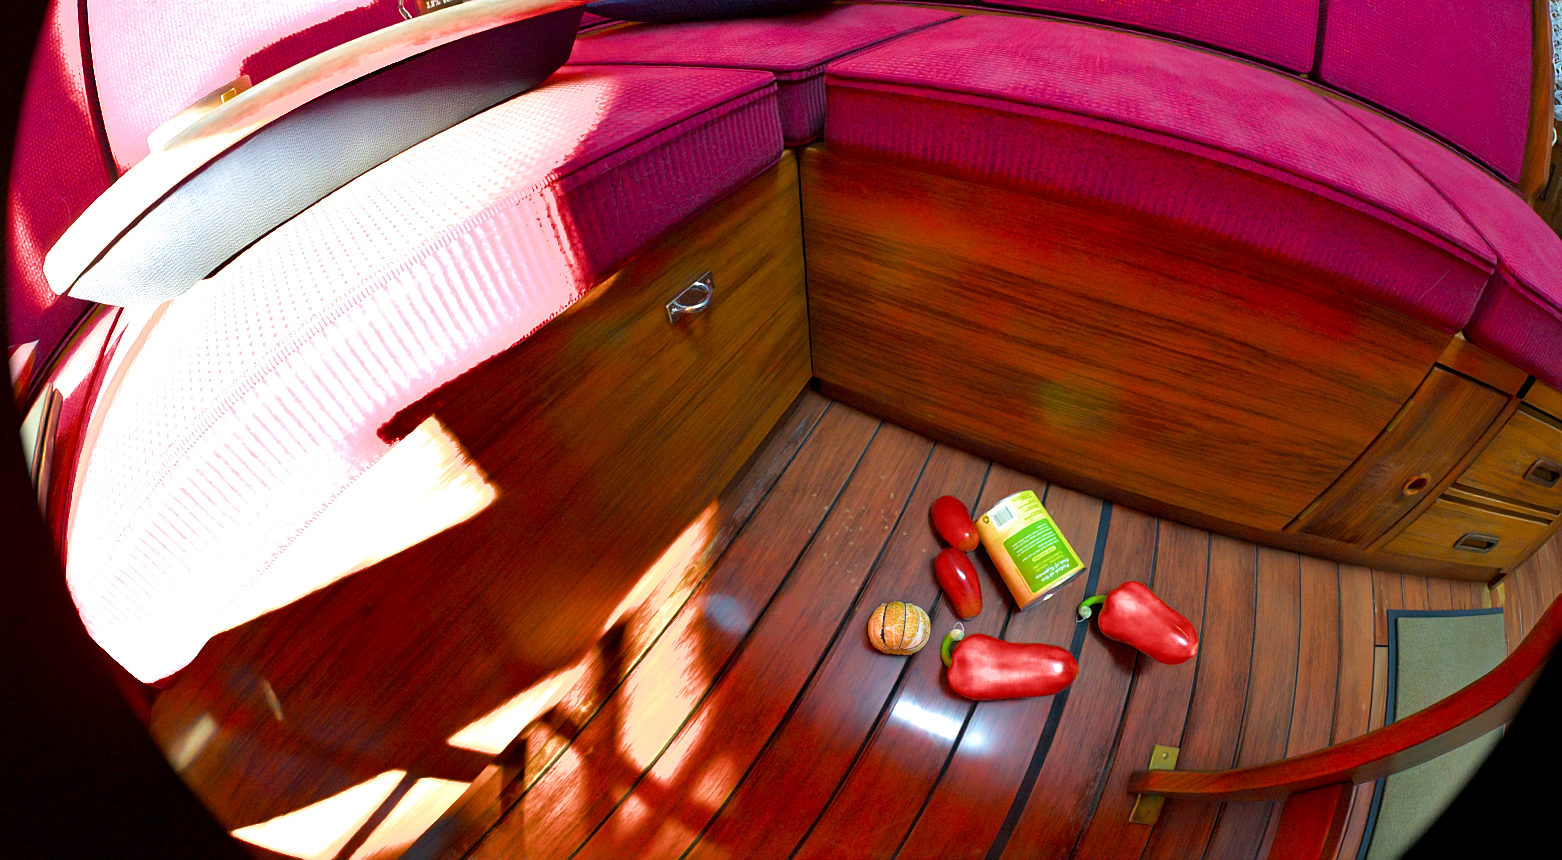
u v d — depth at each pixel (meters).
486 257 0.188
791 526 0.488
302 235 0.157
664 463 0.371
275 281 0.130
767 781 0.272
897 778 0.271
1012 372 0.437
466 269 0.180
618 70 0.388
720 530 0.483
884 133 0.358
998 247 0.376
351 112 0.174
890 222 0.418
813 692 0.342
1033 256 0.364
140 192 0.061
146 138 0.169
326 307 0.127
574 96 0.293
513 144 0.232
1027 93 0.296
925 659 0.363
